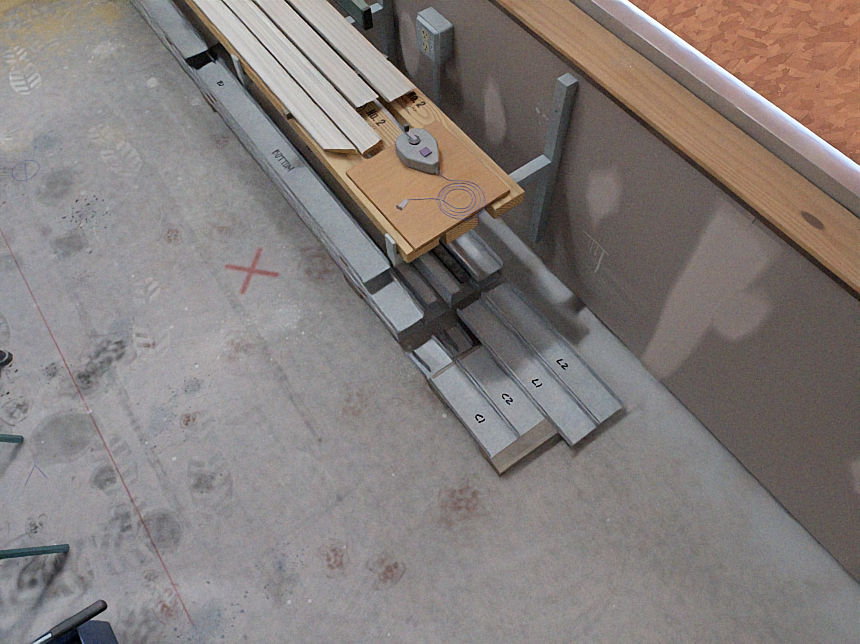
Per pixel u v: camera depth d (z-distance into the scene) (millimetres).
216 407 1779
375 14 1851
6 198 2161
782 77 1141
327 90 1596
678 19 1258
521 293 1857
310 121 1550
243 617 1523
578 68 1360
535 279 1949
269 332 1887
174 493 1668
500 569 1557
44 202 2148
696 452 1681
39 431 1761
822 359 1213
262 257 2016
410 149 1476
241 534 1614
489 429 1686
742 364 1419
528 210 1852
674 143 1213
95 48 2512
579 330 1862
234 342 1874
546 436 1674
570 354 1783
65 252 2047
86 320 1925
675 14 1258
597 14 1363
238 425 1752
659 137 1260
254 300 1941
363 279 1800
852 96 1056
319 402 1778
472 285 1885
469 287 1897
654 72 1293
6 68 2472
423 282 1850
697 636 1476
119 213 2116
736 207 1187
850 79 1044
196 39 2308
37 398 1808
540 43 1402
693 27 1239
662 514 1608
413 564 1569
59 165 2225
